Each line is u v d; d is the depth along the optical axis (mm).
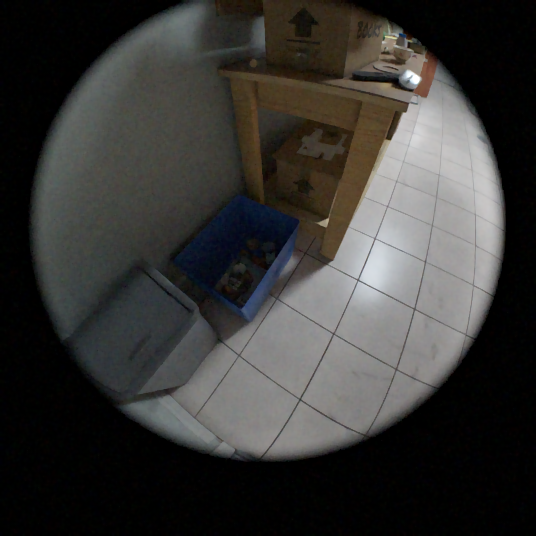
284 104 705
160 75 528
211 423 714
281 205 1148
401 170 1603
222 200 1038
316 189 980
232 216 1091
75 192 474
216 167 899
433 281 1029
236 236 1205
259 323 961
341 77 545
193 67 598
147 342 475
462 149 1801
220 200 1024
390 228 1259
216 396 779
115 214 599
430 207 1350
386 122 526
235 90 729
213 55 634
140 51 449
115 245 640
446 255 1117
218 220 999
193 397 776
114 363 434
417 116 2227
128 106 498
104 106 447
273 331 936
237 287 1064
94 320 465
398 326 909
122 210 614
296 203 1126
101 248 600
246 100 735
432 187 1472
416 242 1185
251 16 667
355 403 736
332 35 480
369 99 486
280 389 790
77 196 482
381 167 1632
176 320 547
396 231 1242
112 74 424
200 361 838
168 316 530
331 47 504
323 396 764
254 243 1166
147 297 510
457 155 1733
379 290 1025
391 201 1398
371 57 640
